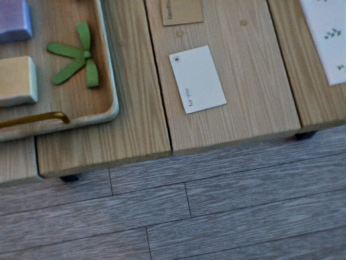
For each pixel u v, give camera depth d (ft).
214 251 4.014
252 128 1.805
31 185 4.178
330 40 1.916
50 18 1.922
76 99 1.817
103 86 1.834
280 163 4.244
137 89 1.853
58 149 1.779
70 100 1.816
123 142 1.788
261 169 4.227
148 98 1.842
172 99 1.839
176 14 1.944
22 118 1.616
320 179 4.201
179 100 1.838
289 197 4.153
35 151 1.784
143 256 4.000
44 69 1.854
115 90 1.786
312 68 1.882
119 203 4.133
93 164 1.767
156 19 1.944
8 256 3.997
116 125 1.808
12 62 1.764
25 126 1.784
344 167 4.235
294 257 4.001
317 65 1.886
